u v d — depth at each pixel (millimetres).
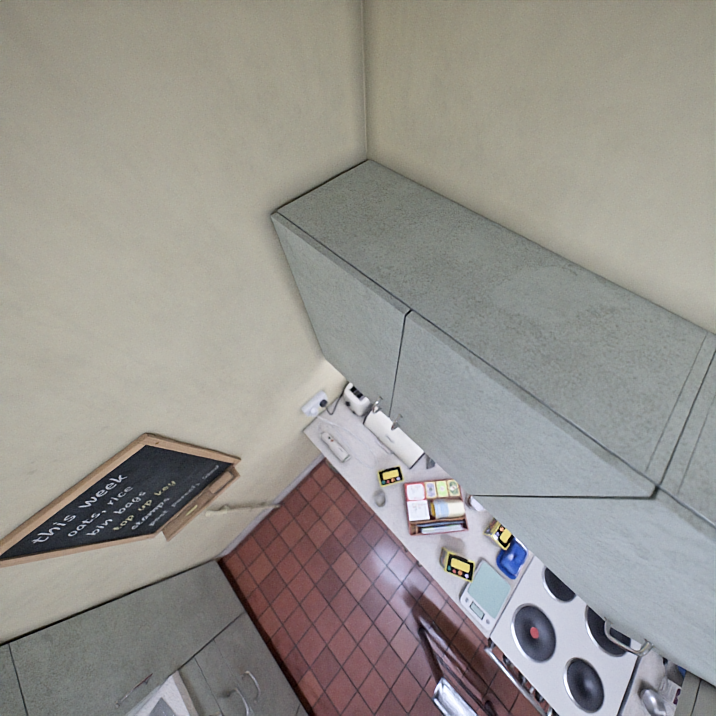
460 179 554
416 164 603
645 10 290
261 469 1503
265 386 1010
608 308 450
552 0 328
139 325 539
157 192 431
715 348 412
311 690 1696
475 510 1387
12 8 264
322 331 908
